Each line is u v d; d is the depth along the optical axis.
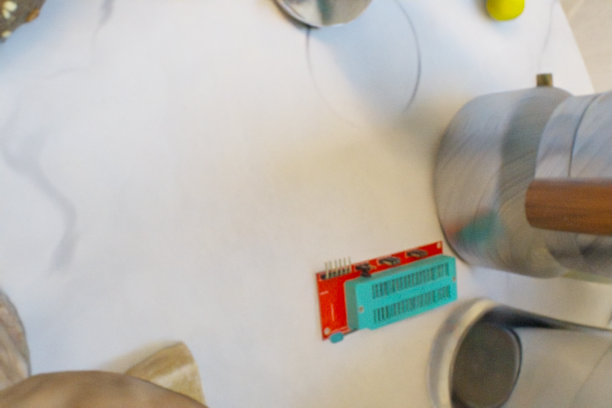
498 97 0.254
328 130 0.241
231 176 0.218
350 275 0.245
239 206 0.221
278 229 0.230
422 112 0.268
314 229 0.239
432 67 0.271
